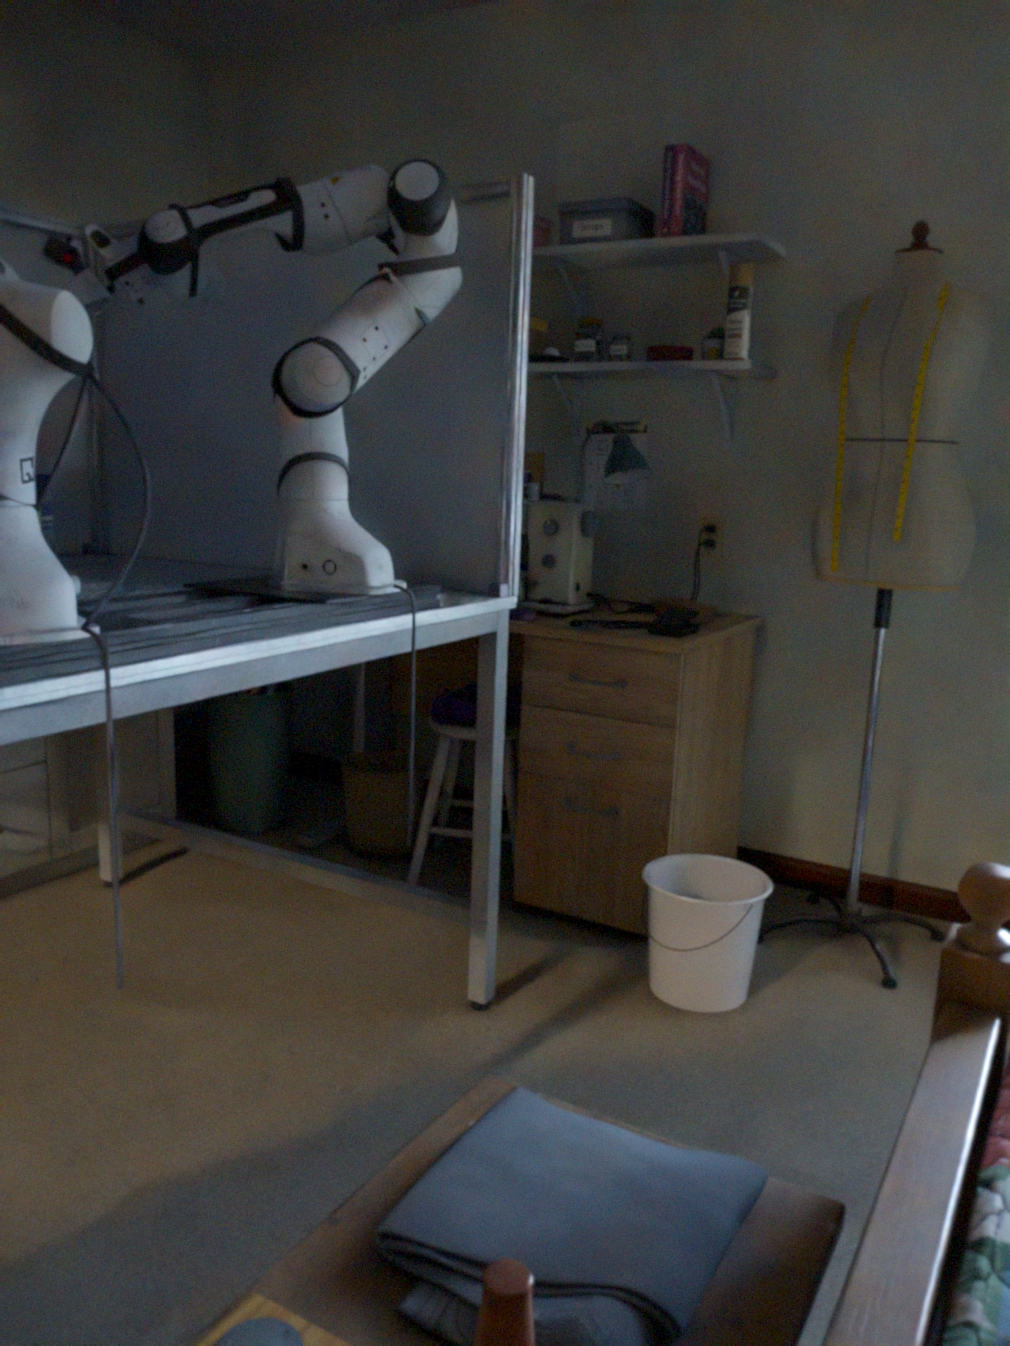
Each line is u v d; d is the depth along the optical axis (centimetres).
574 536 265.4
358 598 161.4
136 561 244.7
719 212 277.1
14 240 233.2
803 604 281.5
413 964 240.2
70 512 255.4
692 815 257.8
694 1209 88.3
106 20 319.5
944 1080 88.7
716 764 269.3
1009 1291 67.8
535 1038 210.9
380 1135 178.4
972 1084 88.2
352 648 165.1
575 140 294.0
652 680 241.6
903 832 277.2
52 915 257.7
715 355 266.8
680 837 252.1
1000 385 250.0
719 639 255.4
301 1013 216.9
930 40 246.2
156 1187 163.2
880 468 230.5
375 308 163.8
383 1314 83.0
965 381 220.8
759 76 266.8
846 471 236.7
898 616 269.8
